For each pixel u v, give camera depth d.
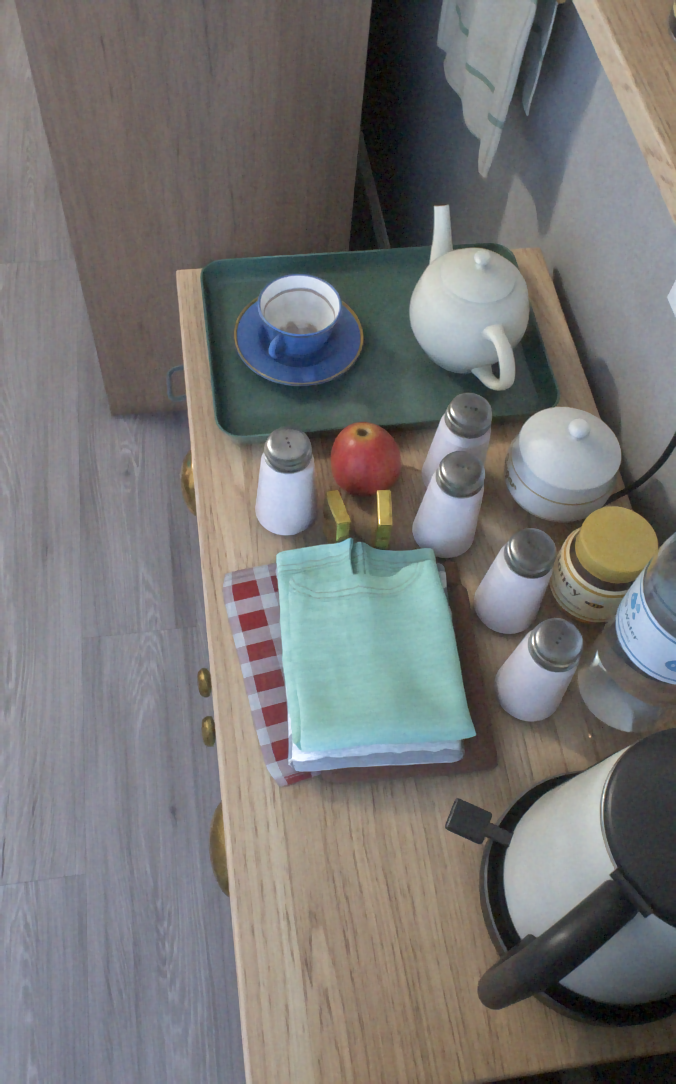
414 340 0.999
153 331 1.676
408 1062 0.668
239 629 0.825
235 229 1.506
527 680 0.744
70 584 1.674
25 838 1.455
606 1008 0.677
